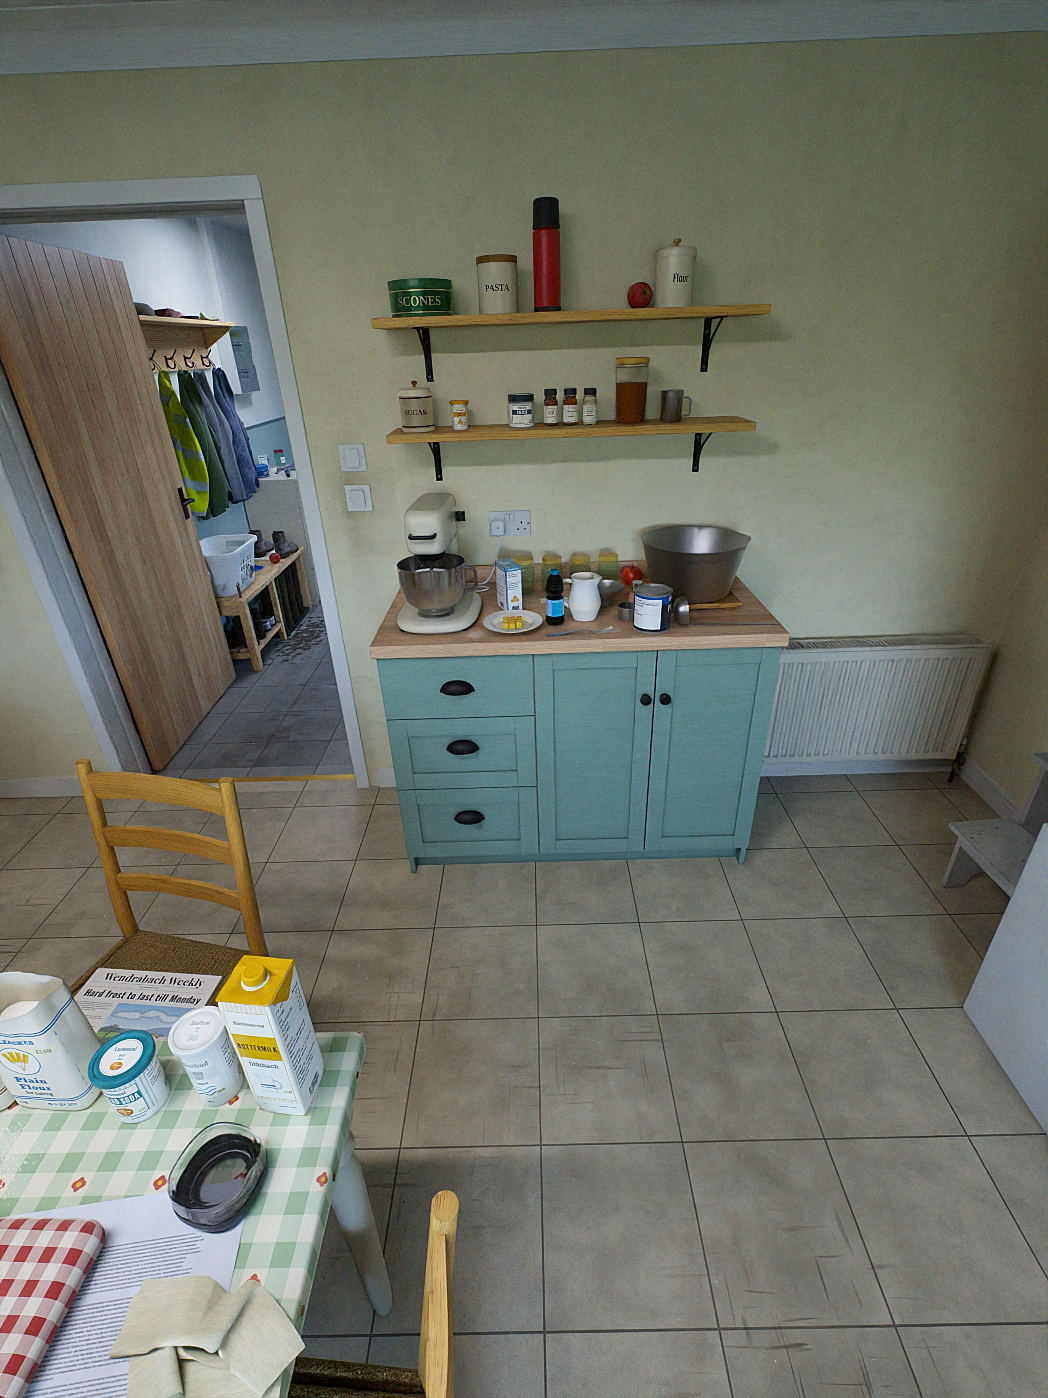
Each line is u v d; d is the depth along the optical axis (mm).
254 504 4493
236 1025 779
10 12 1593
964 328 1998
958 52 1699
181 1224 756
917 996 1837
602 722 2023
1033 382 2070
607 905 2171
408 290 1782
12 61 1694
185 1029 840
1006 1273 1292
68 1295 681
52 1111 877
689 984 1895
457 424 2000
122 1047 853
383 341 2009
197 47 1681
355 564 2344
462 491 2224
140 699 2808
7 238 2166
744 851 2291
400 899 2225
